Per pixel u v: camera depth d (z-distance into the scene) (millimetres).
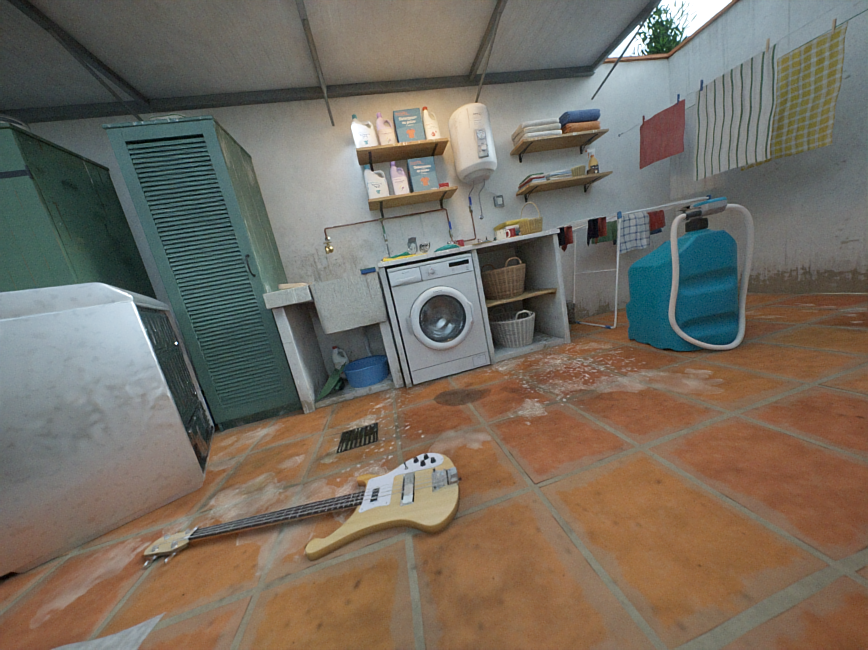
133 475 1079
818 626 455
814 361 1212
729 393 1112
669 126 2230
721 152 1958
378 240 2330
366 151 2030
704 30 2365
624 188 2749
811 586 505
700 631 477
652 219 2451
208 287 1695
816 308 1807
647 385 1303
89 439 1010
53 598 817
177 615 693
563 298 2080
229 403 1804
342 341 2376
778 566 542
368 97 2177
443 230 2432
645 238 2276
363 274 1751
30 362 929
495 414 1328
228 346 1756
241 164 1856
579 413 1191
